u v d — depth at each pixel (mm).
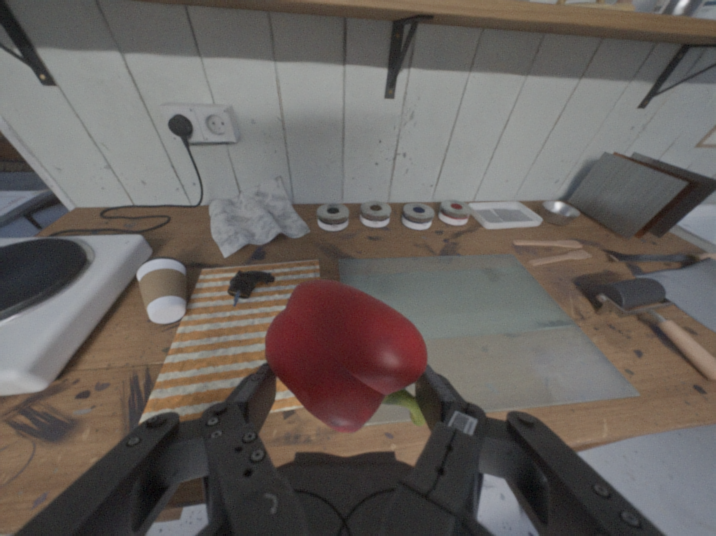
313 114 555
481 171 703
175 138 518
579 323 417
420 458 63
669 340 400
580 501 58
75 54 444
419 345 112
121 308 395
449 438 71
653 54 553
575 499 59
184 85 493
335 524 53
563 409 313
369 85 530
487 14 343
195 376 318
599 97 603
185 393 302
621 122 653
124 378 315
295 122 561
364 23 462
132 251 422
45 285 329
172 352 341
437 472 61
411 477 58
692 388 342
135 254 427
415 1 325
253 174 631
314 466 67
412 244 563
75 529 50
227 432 72
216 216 579
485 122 611
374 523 53
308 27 457
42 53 439
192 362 331
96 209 608
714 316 441
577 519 58
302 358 111
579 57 540
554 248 578
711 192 529
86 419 280
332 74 509
